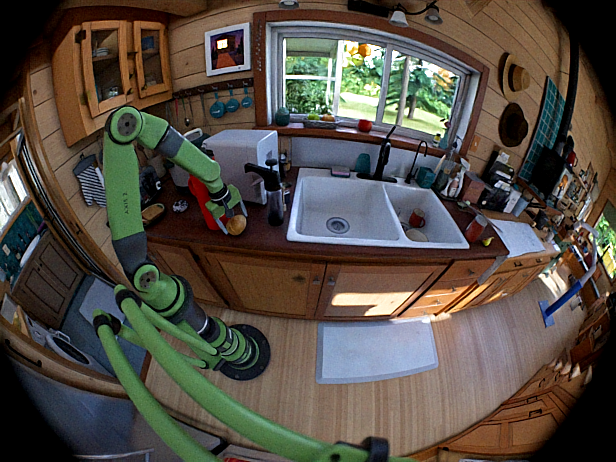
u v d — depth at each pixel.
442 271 0.751
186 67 0.671
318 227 0.979
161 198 0.829
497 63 0.412
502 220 0.869
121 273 0.765
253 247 0.639
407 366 0.952
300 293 0.935
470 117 0.720
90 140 0.463
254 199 0.763
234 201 0.569
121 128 0.188
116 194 0.226
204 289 1.048
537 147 0.602
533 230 0.799
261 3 0.465
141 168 0.729
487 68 0.462
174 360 0.081
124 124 0.190
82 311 0.857
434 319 1.212
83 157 0.439
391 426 0.633
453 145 0.789
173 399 0.682
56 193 0.329
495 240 0.665
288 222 0.722
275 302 1.047
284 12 0.499
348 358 1.047
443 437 0.434
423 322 1.198
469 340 0.993
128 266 0.276
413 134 0.954
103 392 0.299
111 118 0.166
